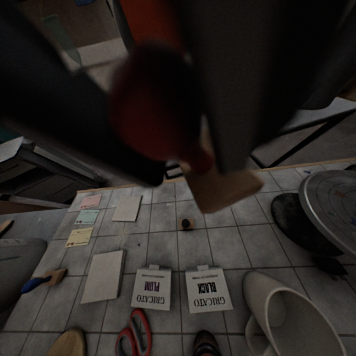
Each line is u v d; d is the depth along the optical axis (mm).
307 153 1364
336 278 191
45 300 241
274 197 299
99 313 217
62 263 280
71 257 285
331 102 506
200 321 193
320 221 160
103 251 282
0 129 1634
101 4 1018
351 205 165
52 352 188
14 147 786
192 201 327
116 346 184
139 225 308
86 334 204
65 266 275
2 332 222
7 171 751
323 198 176
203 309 189
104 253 268
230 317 191
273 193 306
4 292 288
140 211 332
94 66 1395
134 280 239
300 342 149
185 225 235
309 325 150
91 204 371
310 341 143
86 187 1247
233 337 179
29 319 227
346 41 378
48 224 458
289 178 325
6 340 214
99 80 1527
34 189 934
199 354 154
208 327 188
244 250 242
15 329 221
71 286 249
